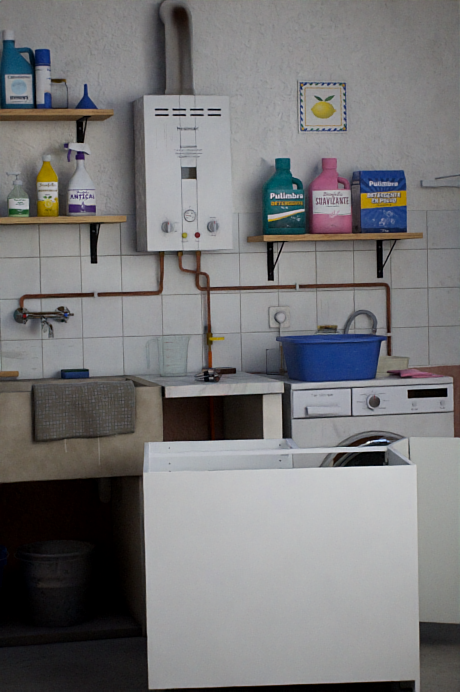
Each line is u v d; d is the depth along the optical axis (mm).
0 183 5910
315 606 4508
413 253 6308
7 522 5976
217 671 4504
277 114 6149
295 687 4831
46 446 5372
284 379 5788
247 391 5529
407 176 6287
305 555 4499
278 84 6144
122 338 6047
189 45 5897
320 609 4509
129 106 6011
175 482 4470
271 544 4492
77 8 5947
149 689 4844
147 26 6013
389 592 4516
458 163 6335
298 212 6009
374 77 6235
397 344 6310
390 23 6240
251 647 4505
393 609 4519
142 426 5447
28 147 5928
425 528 5226
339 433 5637
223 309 6135
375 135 6247
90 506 6048
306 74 6169
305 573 4501
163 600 4486
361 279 6262
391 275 6290
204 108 5853
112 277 6027
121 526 5857
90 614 5737
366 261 6263
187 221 5858
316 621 4510
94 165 5990
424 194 6307
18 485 5980
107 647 5387
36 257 5955
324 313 6232
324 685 4846
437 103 6302
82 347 6012
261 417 5598
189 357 6112
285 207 5989
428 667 5032
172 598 4487
